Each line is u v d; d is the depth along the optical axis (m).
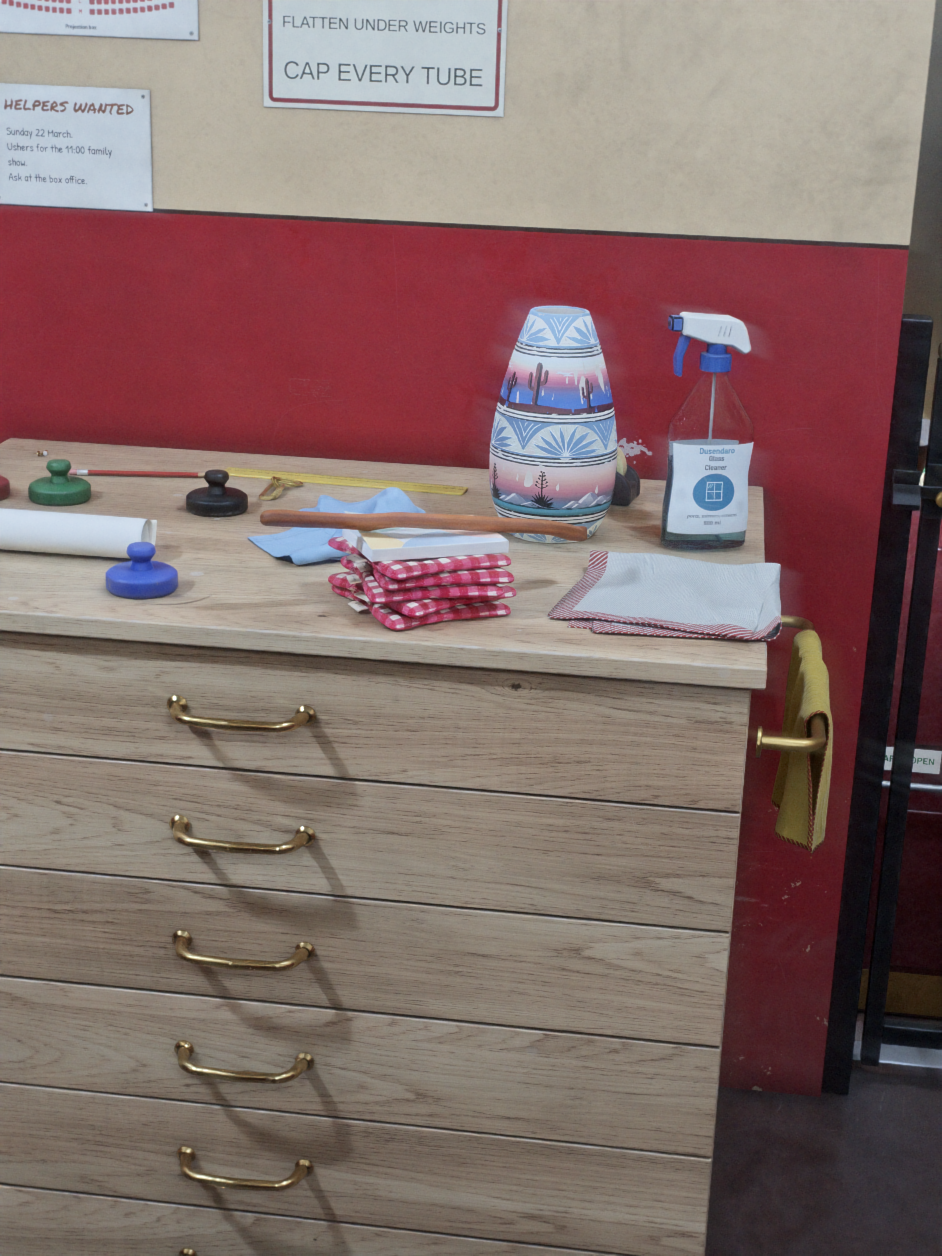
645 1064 1.858
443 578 1.779
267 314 2.378
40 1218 2.019
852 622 2.399
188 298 2.385
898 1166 2.470
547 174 2.275
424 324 2.354
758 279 2.280
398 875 1.830
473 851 1.811
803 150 2.226
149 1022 1.923
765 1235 2.321
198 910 1.873
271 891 1.856
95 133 2.332
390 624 1.761
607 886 1.803
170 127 2.320
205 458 2.400
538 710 1.755
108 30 2.290
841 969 2.566
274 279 2.362
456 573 1.785
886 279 2.259
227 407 2.424
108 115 2.323
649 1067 1.859
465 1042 1.879
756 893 2.537
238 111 2.303
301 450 2.428
